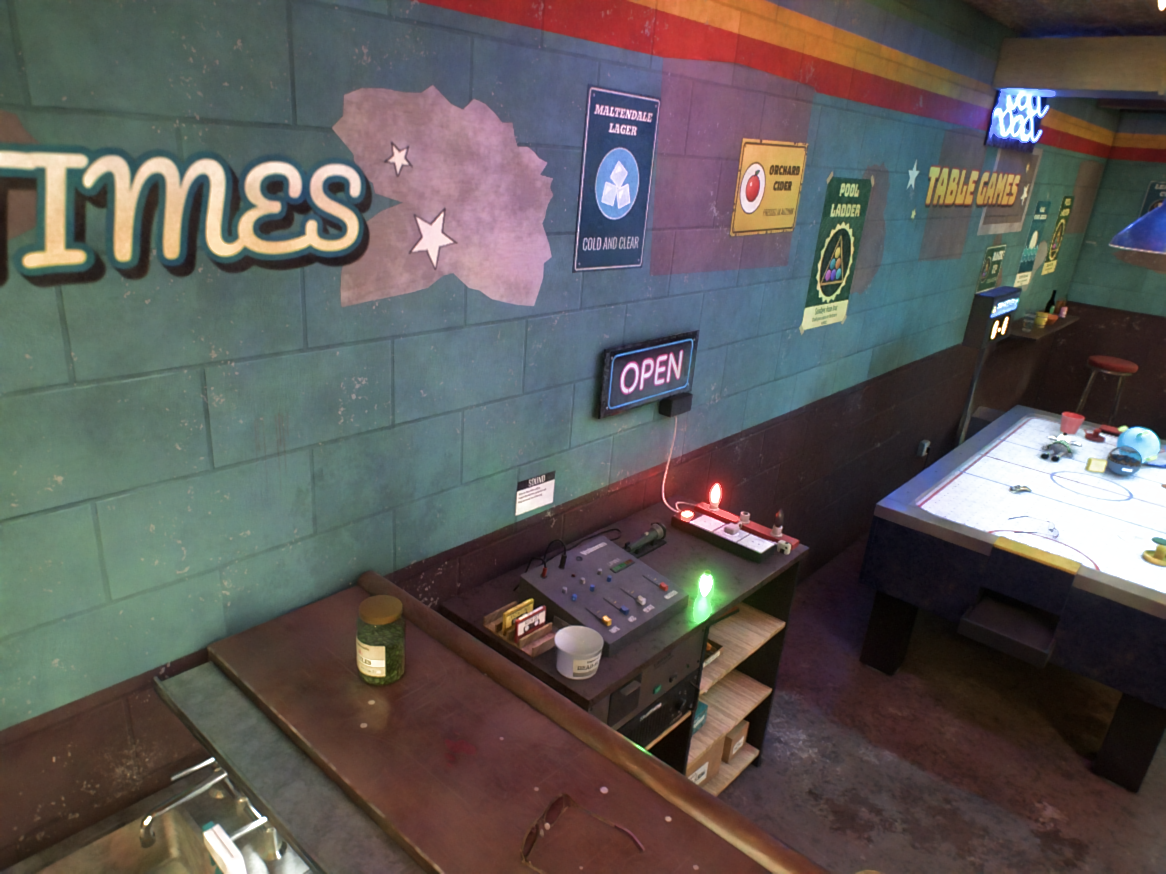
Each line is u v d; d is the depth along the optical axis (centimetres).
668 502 273.8
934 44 332.9
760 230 269.9
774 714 310.3
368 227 155.6
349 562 177.6
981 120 405.1
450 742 134.5
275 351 148.7
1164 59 354.0
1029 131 470.0
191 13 121.3
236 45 127.5
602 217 206.8
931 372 471.2
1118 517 323.1
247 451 150.5
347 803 123.9
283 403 153.2
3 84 106.8
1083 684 344.7
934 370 474.6
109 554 136.7
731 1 220.7
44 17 108.0
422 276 169.1
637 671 186.3
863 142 309.9
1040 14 354.9
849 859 248.1
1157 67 356.3
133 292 127.0
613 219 210.3
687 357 253.7
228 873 110.1
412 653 156.6
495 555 215.6
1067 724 318.3
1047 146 516.0
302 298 149.6
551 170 188.3
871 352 385.6
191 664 155.2
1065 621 274.9
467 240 175.4
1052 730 314.1
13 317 115.7
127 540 138.3
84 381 125.5
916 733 306.2
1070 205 617.8
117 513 135.6
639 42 197.8
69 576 132.7
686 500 276.6
